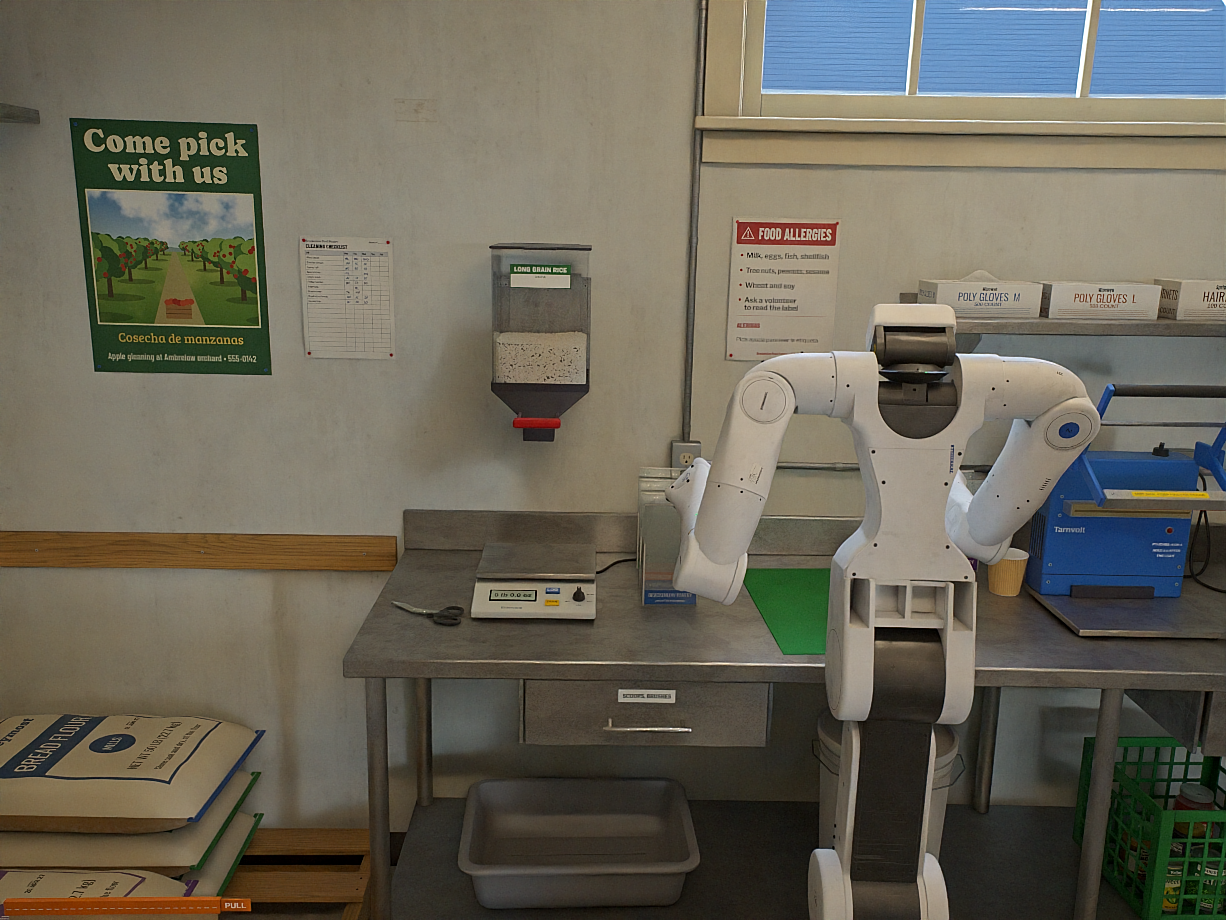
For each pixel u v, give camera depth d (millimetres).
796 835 2677
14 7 2410
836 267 2559
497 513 2666
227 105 2462
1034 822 2766
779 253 2550
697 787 2872
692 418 2643
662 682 2060
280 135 2478
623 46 2445
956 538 1779
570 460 2663
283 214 2518
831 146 2486
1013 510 1698
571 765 2852
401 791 2861
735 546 1561
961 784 2881
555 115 2476
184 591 2725
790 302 2577
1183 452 2640
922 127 2452
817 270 2560
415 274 2553
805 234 2541
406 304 2569
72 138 2470
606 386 2622
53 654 2757
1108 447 2676
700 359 2610
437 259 2546
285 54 2439
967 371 1599
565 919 2343
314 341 2581
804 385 1603
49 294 2552
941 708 1631
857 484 2688
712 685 2062
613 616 2265
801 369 1607
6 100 2454
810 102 2505
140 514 2677
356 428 2636
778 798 2883
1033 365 1610
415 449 2650
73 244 2527
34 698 2783
